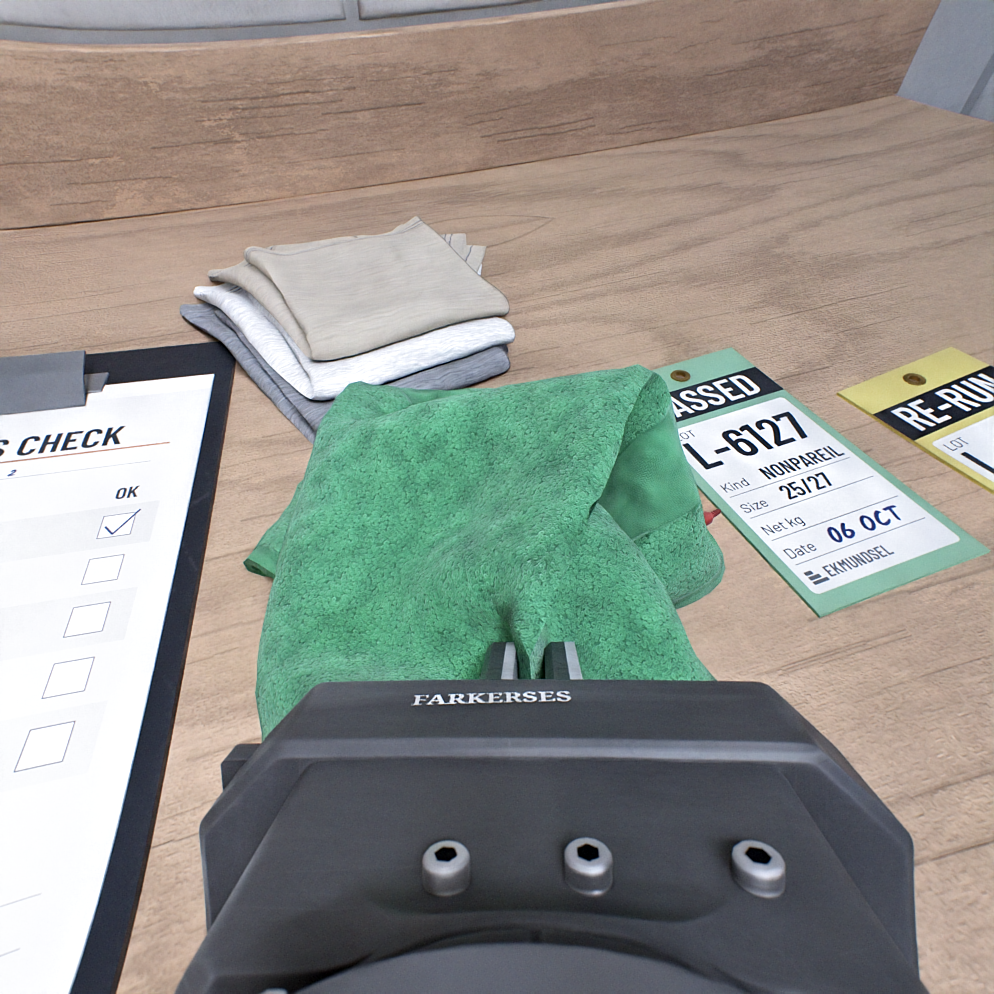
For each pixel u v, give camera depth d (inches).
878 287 16.22
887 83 25.29
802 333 14.96
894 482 11.51
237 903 3.28
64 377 13.51
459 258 16.18
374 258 16.01
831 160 21.87
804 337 14.84
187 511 11.40
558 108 21.95
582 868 3.20
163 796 8.21
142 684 9.08
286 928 3.11
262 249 16.67
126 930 7.17
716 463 11.98
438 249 16.52
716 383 13.67
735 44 22.48
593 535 8.65
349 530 9.40
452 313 13.94
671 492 9.10
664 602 8.11
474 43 19.98
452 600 8.22
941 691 8.89
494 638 8.05
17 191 19.10
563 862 3.42
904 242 17.75
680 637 7.83
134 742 8.52
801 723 4.62
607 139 23.15
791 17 22.55
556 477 8.35
